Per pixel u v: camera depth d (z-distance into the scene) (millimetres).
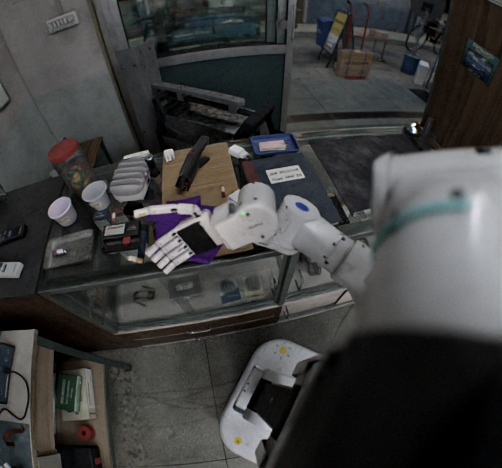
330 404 87
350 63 3185
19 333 610
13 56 1089
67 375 871
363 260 423
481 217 90
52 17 1014
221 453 1027
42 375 603
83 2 1019
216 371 1274
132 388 1203
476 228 88
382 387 71
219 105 1200
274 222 438
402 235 117
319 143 889
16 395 500
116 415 1110
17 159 1245
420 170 183
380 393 70
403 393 64
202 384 1233
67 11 1024
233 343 1363
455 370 59
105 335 1005
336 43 3234
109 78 1481
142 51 1129
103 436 818
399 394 65
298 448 88
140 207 716
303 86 3105
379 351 83
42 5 925
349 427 70
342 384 89
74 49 1236
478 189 100
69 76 1368
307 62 3675
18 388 513
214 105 1206
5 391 488
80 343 1068
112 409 1127
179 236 520
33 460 402
